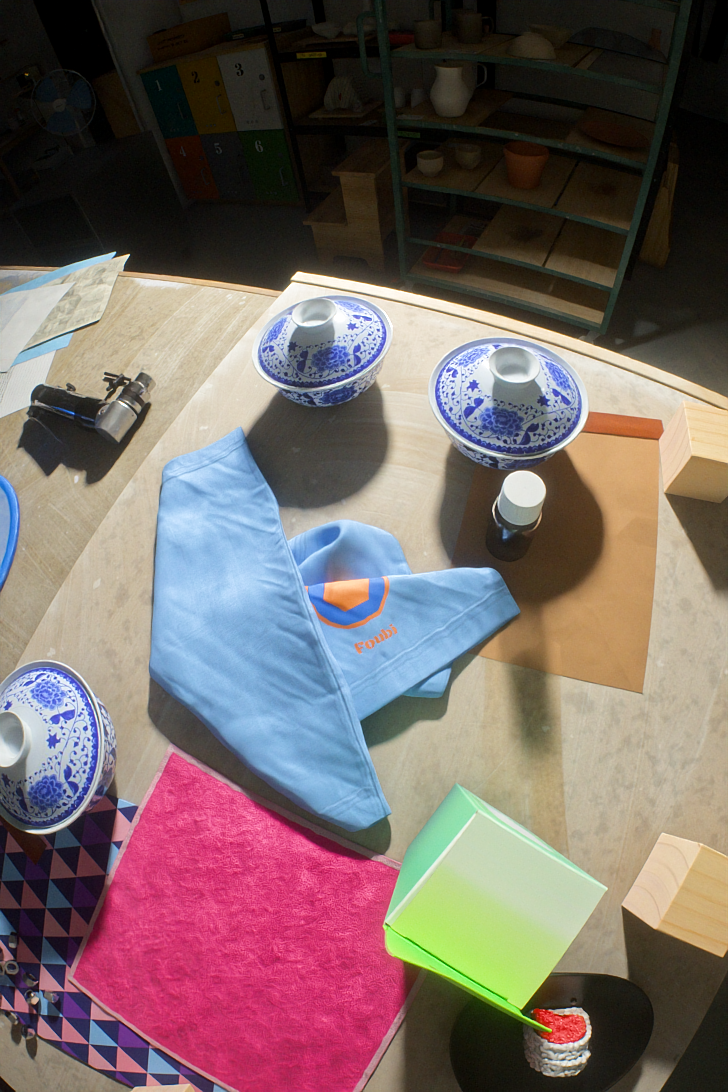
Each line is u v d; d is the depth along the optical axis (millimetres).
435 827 228
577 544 374
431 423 439
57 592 421
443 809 258
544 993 224
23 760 257
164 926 267
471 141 1541
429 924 143
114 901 275
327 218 1827
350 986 246
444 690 328
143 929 266
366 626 342
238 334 550
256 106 1779
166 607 363
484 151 1485
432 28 915
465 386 363
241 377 491
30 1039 212
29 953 251
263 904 275
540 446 348
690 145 2687
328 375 395
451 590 352
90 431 485
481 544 382
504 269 1704
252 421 461
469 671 341
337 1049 222
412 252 2042
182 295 608
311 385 397
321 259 2039
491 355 351
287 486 424
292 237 2211
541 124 1588
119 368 554
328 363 394
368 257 1942
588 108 1212
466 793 234
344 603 346
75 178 1455
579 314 1562
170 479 421
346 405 458
